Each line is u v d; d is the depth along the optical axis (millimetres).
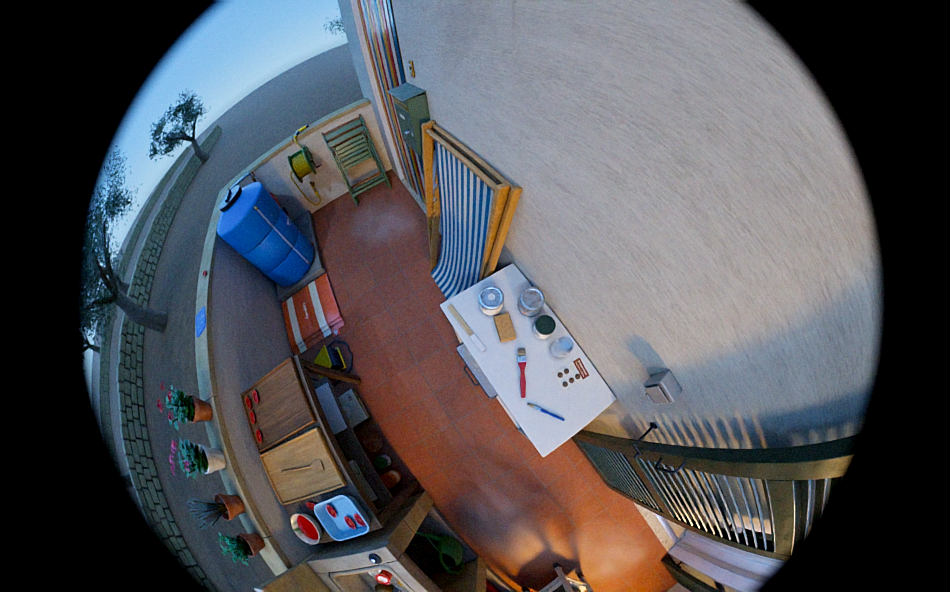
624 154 364
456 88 657
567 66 317
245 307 1339
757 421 266
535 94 438
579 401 873
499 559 1114
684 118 215
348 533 654
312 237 2137
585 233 605
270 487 710
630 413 824
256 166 1492
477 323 1009
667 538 1001
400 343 1795
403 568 539
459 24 403
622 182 410
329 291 1938
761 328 242
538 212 741
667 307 464
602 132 373
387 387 1664
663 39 138
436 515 1232
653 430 709
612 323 695
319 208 2425
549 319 930
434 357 1752
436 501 1331
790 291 168
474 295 1057
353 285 1998
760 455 199
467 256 1387
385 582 525
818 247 97
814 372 124
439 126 954
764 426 244
